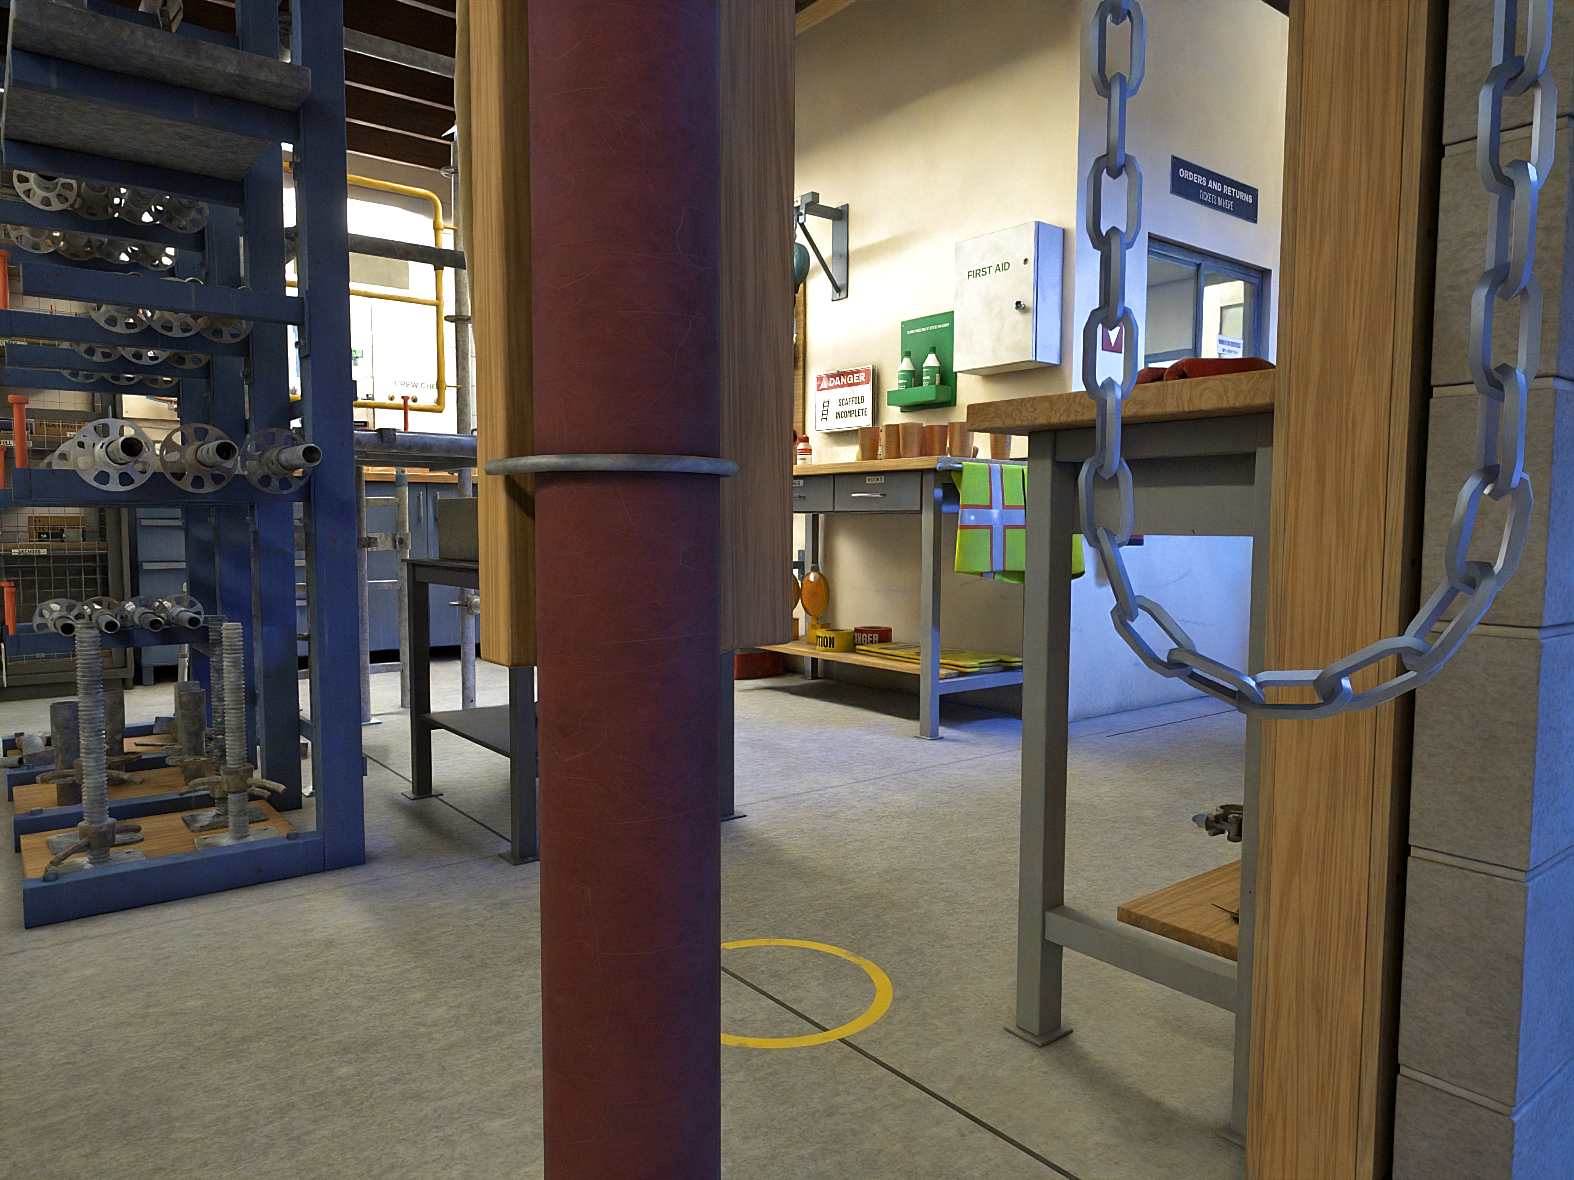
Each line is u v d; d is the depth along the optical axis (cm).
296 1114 121.4
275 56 236.9
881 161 421.5
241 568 283.8
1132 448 124.8
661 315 45.9
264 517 241.2
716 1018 51.2
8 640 264.0
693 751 48.3
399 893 193.5
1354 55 92.8
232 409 280.2
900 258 415.3
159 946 169.1
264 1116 121.0
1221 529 121.9
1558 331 82.7
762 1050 136.5
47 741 301.1
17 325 211.7
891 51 414.4
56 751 237.2
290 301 196.3
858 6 428.3
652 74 44.9
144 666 432.6
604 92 44.6
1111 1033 141.4
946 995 152.6
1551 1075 94.2
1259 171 419.8
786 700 405.1
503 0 49.6
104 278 178.1
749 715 373.4
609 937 47.4
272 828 219.2
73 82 173.8
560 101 45.3
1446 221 88.5
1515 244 25.3
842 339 444.7
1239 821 157.0
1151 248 386.9
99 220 260.2
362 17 378.9
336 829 206.3
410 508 496.4
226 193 233.3
